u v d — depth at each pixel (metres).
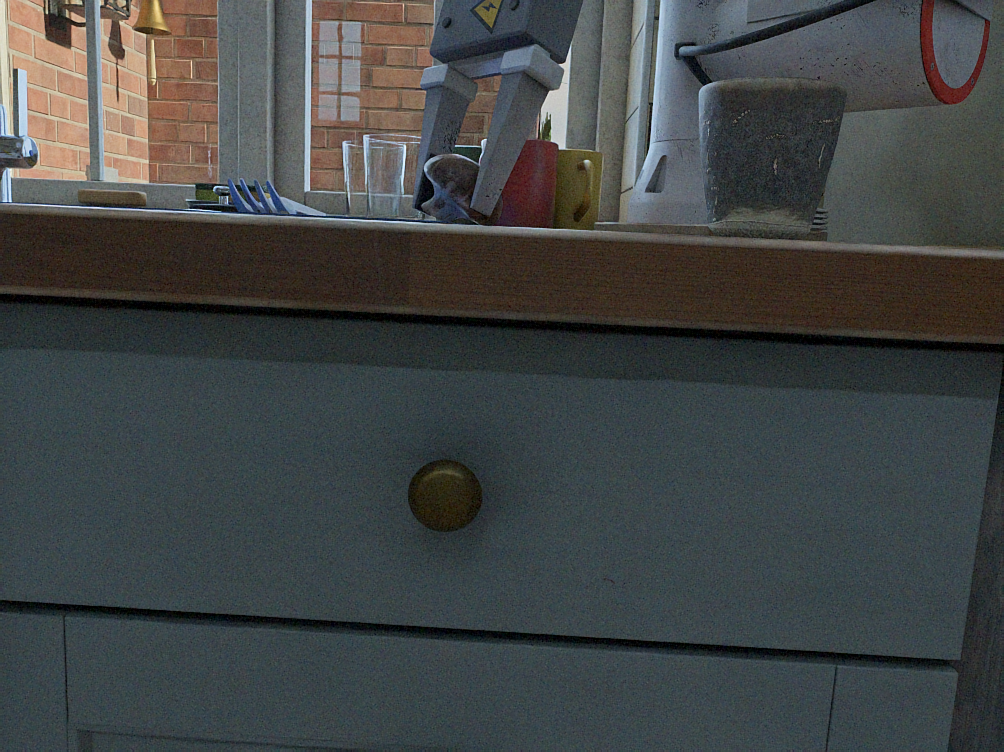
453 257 0.364
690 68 0.708
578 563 0.418
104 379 0.412
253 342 0.406
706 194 0.524
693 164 0.719
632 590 0.419
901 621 0.416
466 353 0.403
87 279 0.372
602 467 0.409
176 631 0.432
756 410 0.402
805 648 0.420
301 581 0.425
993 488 0.421
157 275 0.371
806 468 0.405
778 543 0.412
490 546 0.418
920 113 1.043
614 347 0.400
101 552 0.427
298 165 1.301
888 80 0.617
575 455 0.409
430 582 0.422
